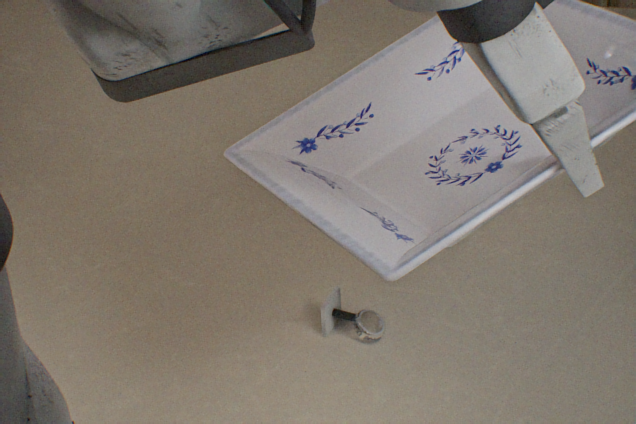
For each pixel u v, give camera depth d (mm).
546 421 1155
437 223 1008
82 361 1240
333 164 1106
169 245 1359
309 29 724
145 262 1341
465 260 1318
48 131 1522
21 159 1484
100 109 1550
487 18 853
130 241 1367
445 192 1035
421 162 1079
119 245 1363
